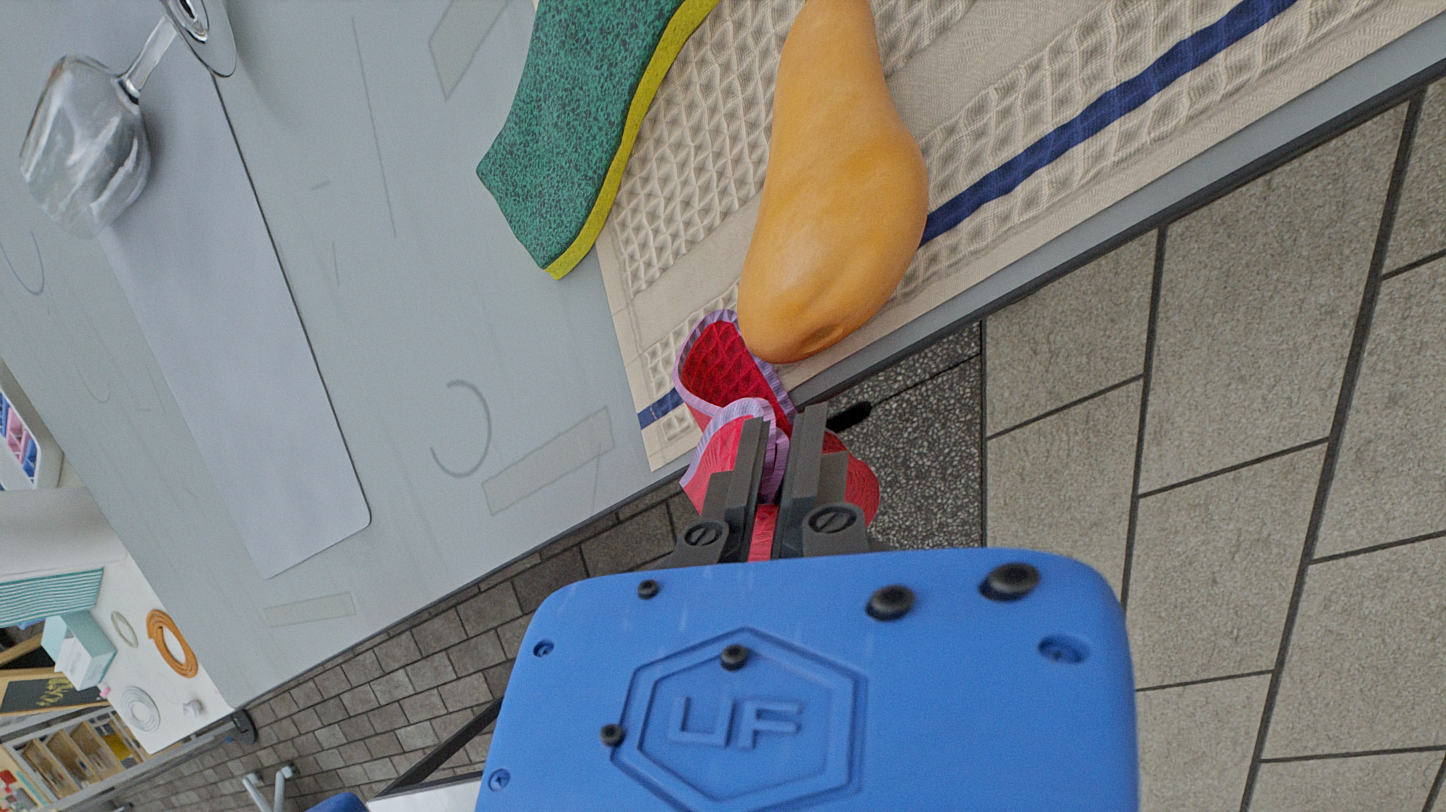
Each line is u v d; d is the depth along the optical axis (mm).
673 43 202
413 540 413
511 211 246
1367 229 471
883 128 166
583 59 207
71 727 2976
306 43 274
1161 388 574
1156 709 714
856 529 100
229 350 405
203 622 655
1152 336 560
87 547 680
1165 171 169
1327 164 465
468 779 591
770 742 73
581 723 89
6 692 1126
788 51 181
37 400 584
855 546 98
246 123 311
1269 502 577
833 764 67
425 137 269
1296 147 158
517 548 368
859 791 65
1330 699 629
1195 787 736
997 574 68
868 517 240
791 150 182
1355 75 148
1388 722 615
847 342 227
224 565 566
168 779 3201
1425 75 144
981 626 68
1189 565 631
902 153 164
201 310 398
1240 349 536
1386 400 510
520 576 1127
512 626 1210
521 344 297
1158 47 159
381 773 1861
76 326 485
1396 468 526
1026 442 646
